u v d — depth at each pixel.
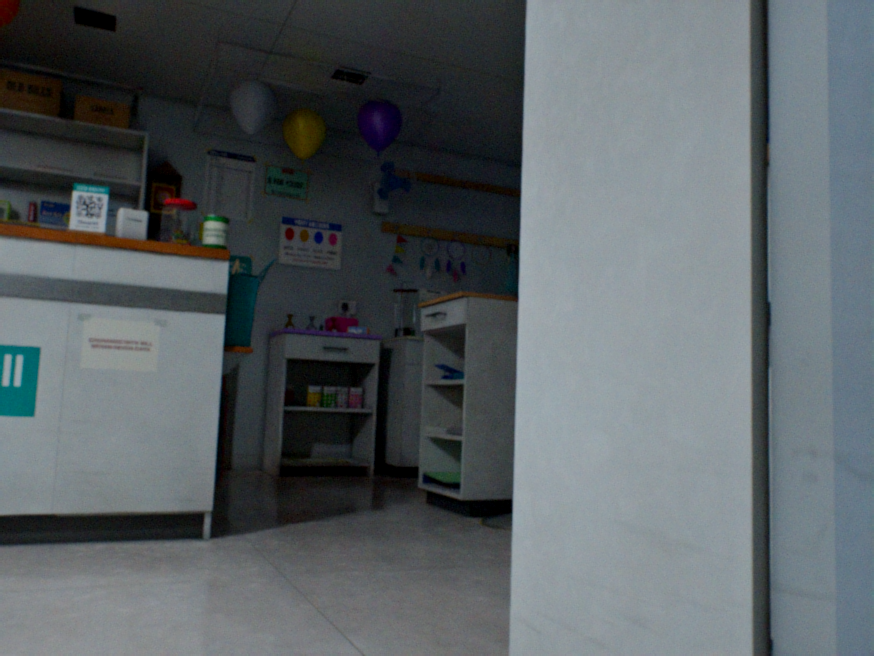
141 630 1.395
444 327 3.231
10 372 2.116
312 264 4.890
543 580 0.768
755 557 0.531
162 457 2.262
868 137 0.488
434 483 3.371
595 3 0.761
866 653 0.463
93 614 1.484
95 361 2.207
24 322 2.141
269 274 4.777
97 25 3.731
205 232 2.399
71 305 2.193
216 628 1.424
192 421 2.305
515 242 5.516
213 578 1.818
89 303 2.213
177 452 2.280
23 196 4.234
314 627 1.454
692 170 0.614
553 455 0.768
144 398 2.254
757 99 0.567
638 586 0.636
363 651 1.325
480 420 3.032
